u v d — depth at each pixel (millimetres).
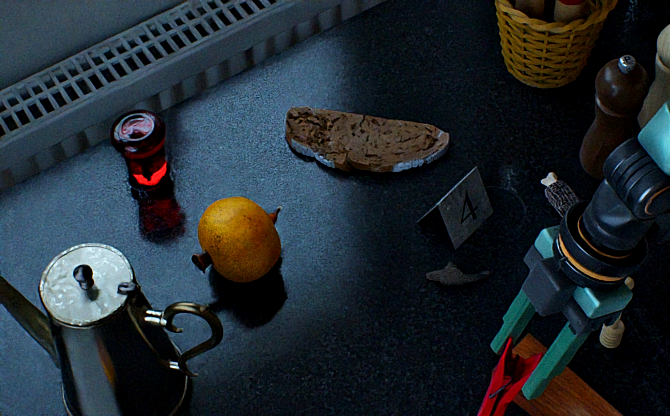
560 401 1137
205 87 1557
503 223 1274
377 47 1420
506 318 1056
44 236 1289
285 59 1415
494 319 1210
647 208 892
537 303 970
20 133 1427
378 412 1158
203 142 1351
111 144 1356
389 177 1313
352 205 1295
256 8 1519
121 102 1481
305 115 1347
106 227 1292
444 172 1314
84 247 1049
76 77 1467
